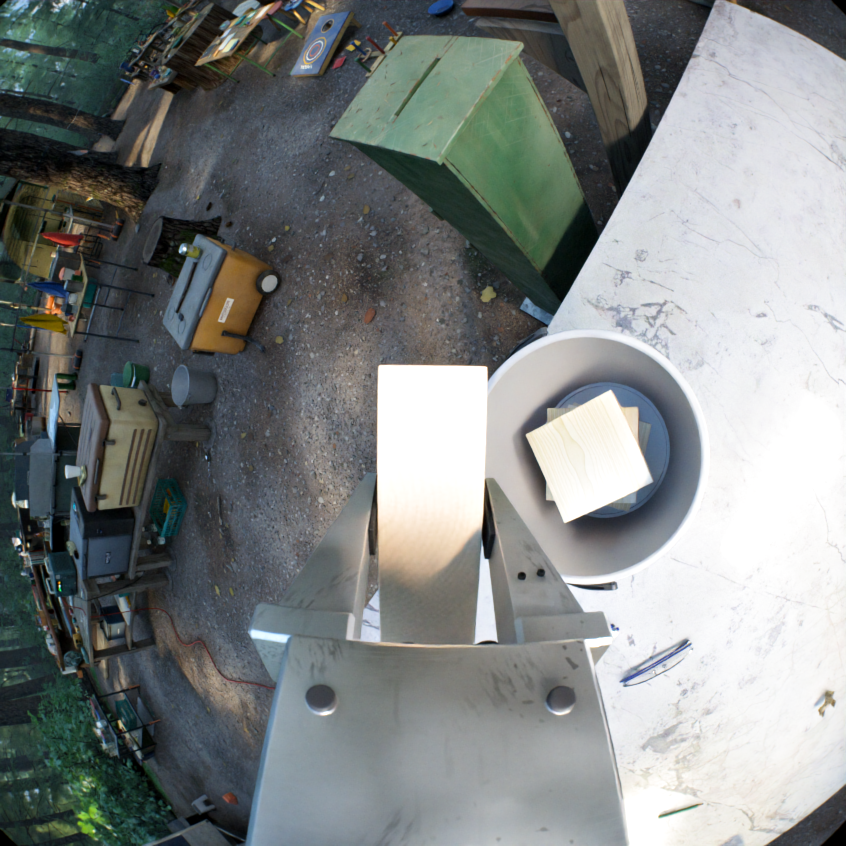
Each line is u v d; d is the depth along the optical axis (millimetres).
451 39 452
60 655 3698
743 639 476
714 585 520
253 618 98
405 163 571
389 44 1920
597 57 509
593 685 70
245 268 2033
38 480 2711
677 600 551
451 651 79
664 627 556
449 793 51
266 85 2627
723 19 420
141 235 3650
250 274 2081
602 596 619
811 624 405
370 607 859
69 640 3986
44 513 2890
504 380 488
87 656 2500
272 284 2181
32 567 4220
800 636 414
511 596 114
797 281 454
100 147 7155
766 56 389
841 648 353
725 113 485
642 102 633
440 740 61
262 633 94
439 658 78
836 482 414
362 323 1906
